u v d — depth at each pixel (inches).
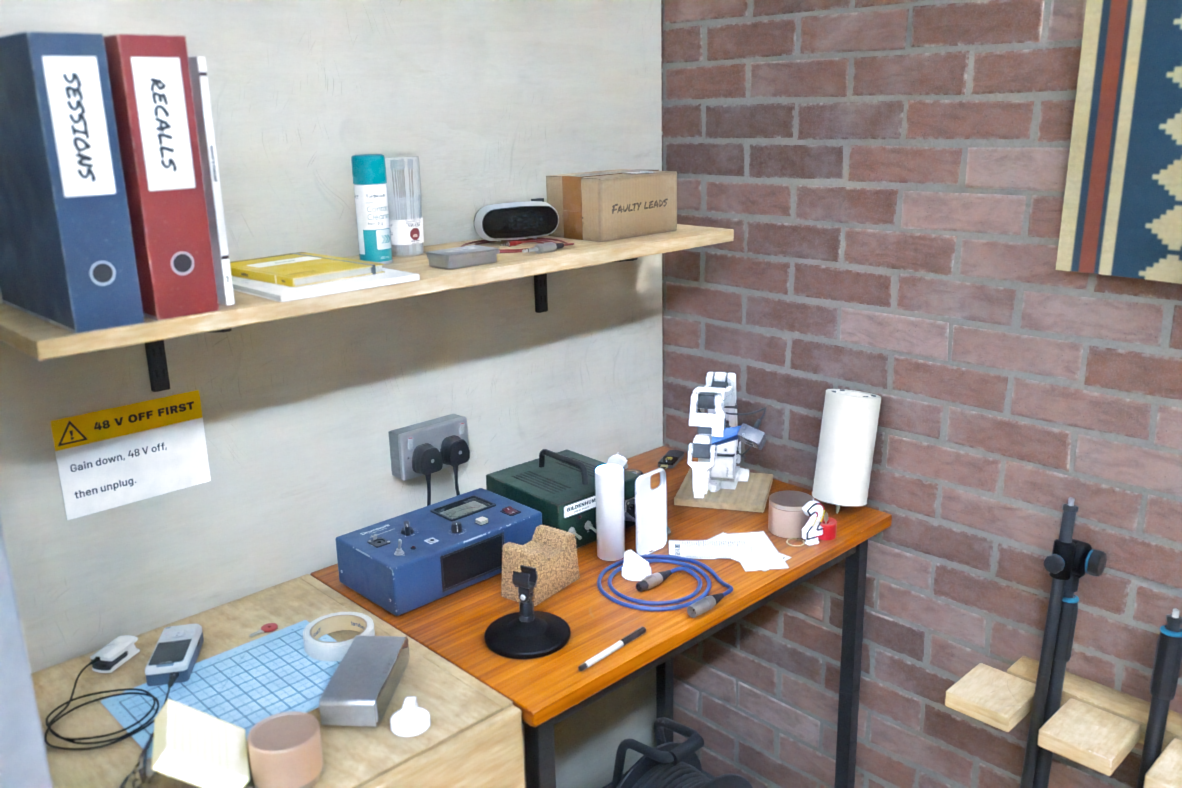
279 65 60.20
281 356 63.68
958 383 69.45
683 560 67.40
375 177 60.04
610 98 79.32
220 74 57.87
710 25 78.46
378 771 46.85
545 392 80.12
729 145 79.42
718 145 80.20
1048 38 60.73
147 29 54.71
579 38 76.02
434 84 67.91
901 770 79.64
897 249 70.65
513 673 54.65
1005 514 68.91
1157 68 55.75
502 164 73.10
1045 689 64.17
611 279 83.02
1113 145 58.37
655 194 71.70
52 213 43.04
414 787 47.45
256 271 54.46
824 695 83.77
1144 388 60.75
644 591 63.44
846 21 70.01
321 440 66.76
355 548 62.72
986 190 65.39
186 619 61.24
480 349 74.75
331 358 66.19
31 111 42.30
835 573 80.33
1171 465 60.58
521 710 51.88
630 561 65.53
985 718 64.60
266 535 65.20
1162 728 60.78
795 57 73.59
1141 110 56.82
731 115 78.64
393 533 64.69
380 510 71.08
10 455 53.76
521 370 77.94
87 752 48.73
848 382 75.95
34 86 41.37
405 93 66.49
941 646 74.60
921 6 65.95
